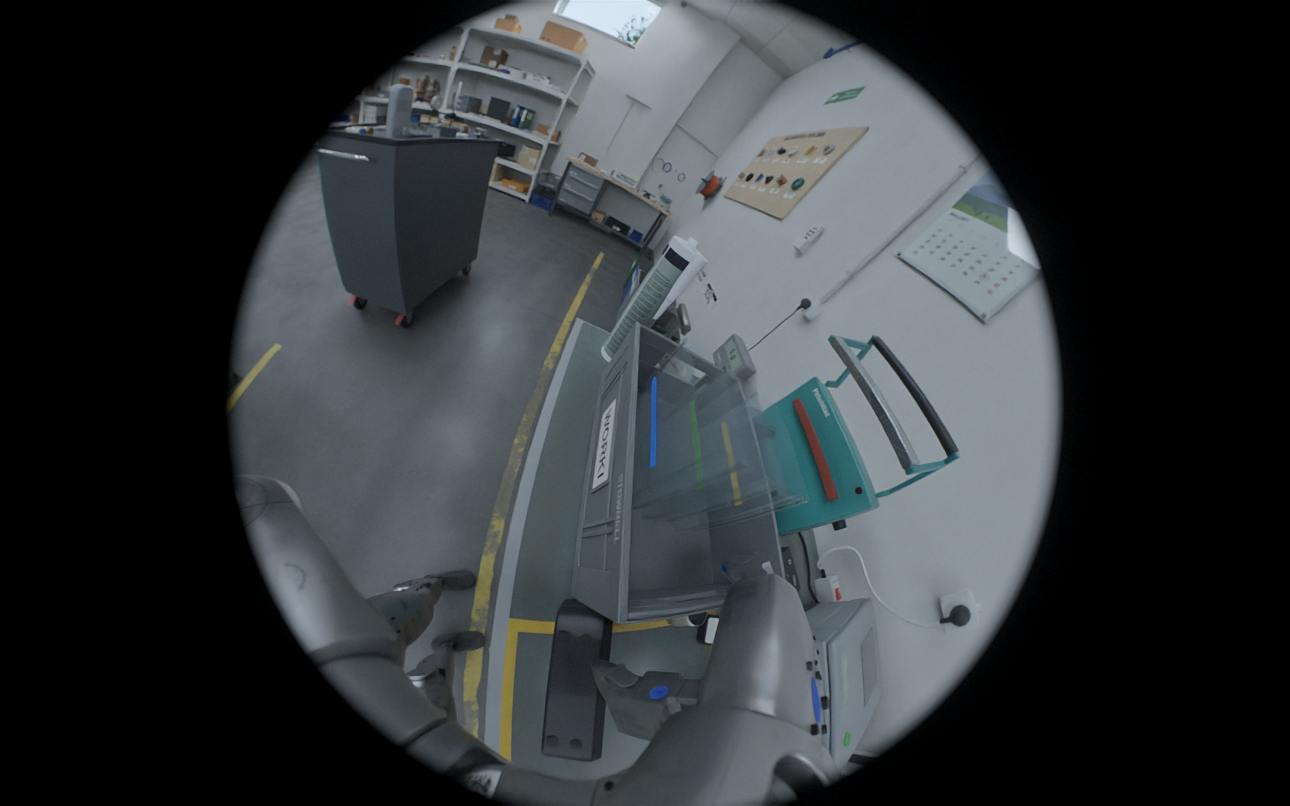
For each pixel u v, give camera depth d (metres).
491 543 0.750
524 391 1.195
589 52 1.220
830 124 0.684
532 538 0.203
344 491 0.480
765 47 0.924
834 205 0.673
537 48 1.019
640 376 0.364
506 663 0.123
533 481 0.234
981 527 0.168
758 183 1.253
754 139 1.567
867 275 0.532
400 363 0.841
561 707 0.086
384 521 0.542
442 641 0.429
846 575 0.380
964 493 0.221
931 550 0.242
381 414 0.698
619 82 1.601
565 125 2.045
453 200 0.753
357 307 0.739
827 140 0.693
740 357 0.869
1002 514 0.138
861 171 0.538
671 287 0.289
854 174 0.572
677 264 0.262
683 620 0.193
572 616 0.133
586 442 0.297
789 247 0.891
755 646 0.056
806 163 0.834
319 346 0.566
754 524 0.252
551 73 1.399
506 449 0.989
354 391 0.644
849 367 0.265
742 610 0.077
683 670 0.187
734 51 1.132
